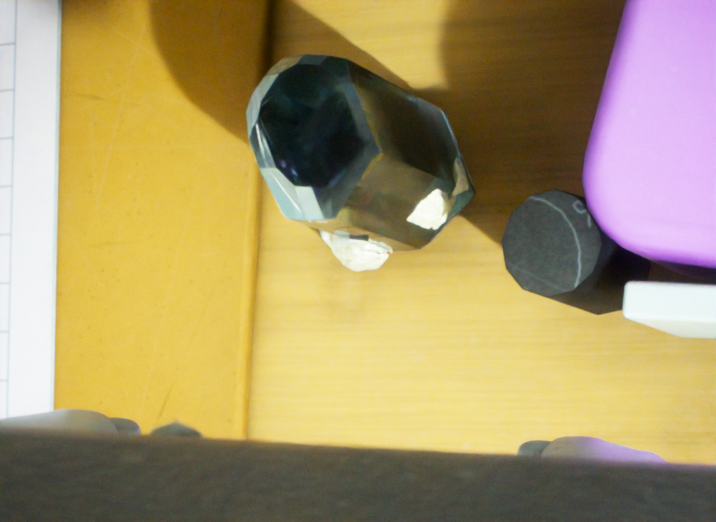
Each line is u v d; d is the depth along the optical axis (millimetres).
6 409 344
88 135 342
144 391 334
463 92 319
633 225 267
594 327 307
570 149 311
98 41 343
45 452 59
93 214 341
